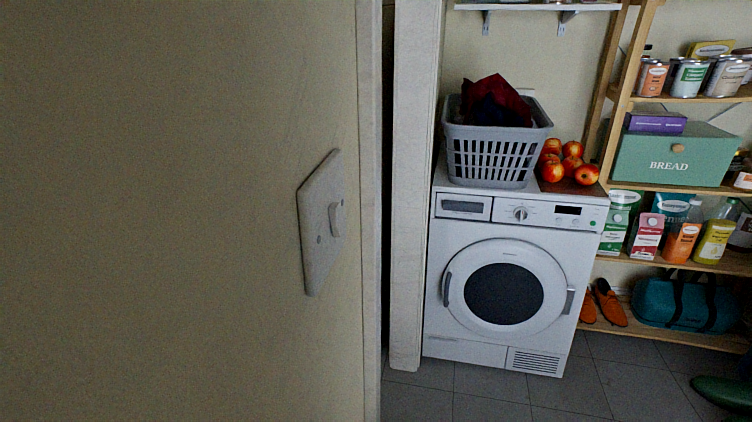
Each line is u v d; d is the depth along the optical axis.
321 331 0.349
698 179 1.580
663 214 1.681
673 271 1.931
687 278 2.066
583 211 1.418
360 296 0.498
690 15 1.610
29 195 0.102
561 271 1.512
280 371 0.267
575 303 1.587
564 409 1.652
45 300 0.108
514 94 1.448
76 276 0.115
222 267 0.187
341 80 0.342
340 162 0.327
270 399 0.255
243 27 0.187
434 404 1.667
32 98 0.101
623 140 1.568
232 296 0.198
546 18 1.694
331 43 0.310
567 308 1.571
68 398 0.118
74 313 0.116
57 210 0.108
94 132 0.116
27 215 0.102
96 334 0.123
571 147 1.679
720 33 1.622
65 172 0.109
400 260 1.563
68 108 0.109
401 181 1.418
